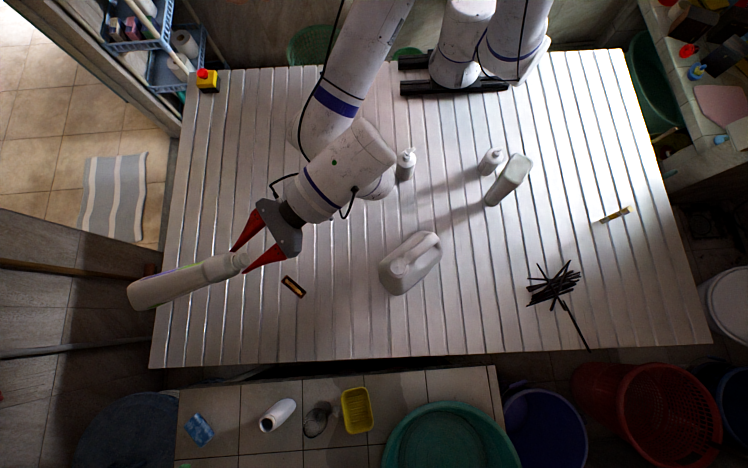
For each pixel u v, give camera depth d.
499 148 1.020
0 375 0.969
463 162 1.177
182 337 1.032
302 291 1.052
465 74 1.158
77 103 2.190
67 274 1.202
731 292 1.339
